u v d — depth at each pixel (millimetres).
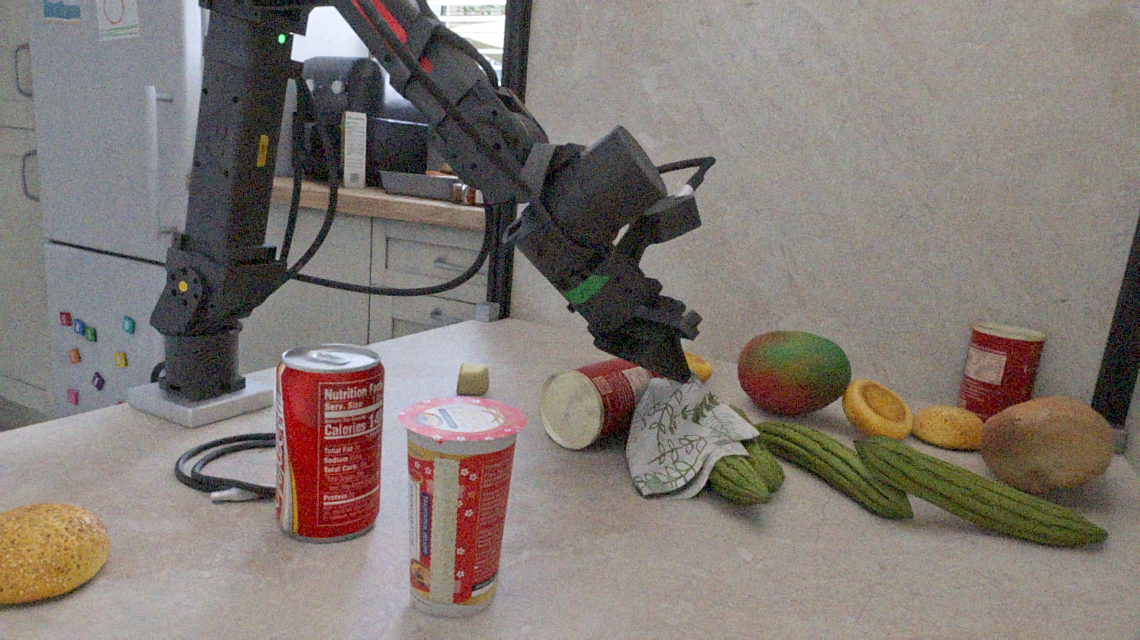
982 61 846
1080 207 823
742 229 1003
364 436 468
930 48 868
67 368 2040
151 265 1816
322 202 1519
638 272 580
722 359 1045
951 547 545
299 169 657
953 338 902
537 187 505
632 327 574
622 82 1052
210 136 604
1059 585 505
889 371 943
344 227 1555
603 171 505
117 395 1955
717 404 663
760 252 997
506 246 547
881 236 923
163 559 439
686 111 1015
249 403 683
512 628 404
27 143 2013
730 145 994
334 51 2034
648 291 573
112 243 1864
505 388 828
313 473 457
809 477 652
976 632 440
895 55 886
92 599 397
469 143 524
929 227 896
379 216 1458
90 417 642
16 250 2132
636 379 690
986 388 831
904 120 892
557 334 1117
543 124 1122
